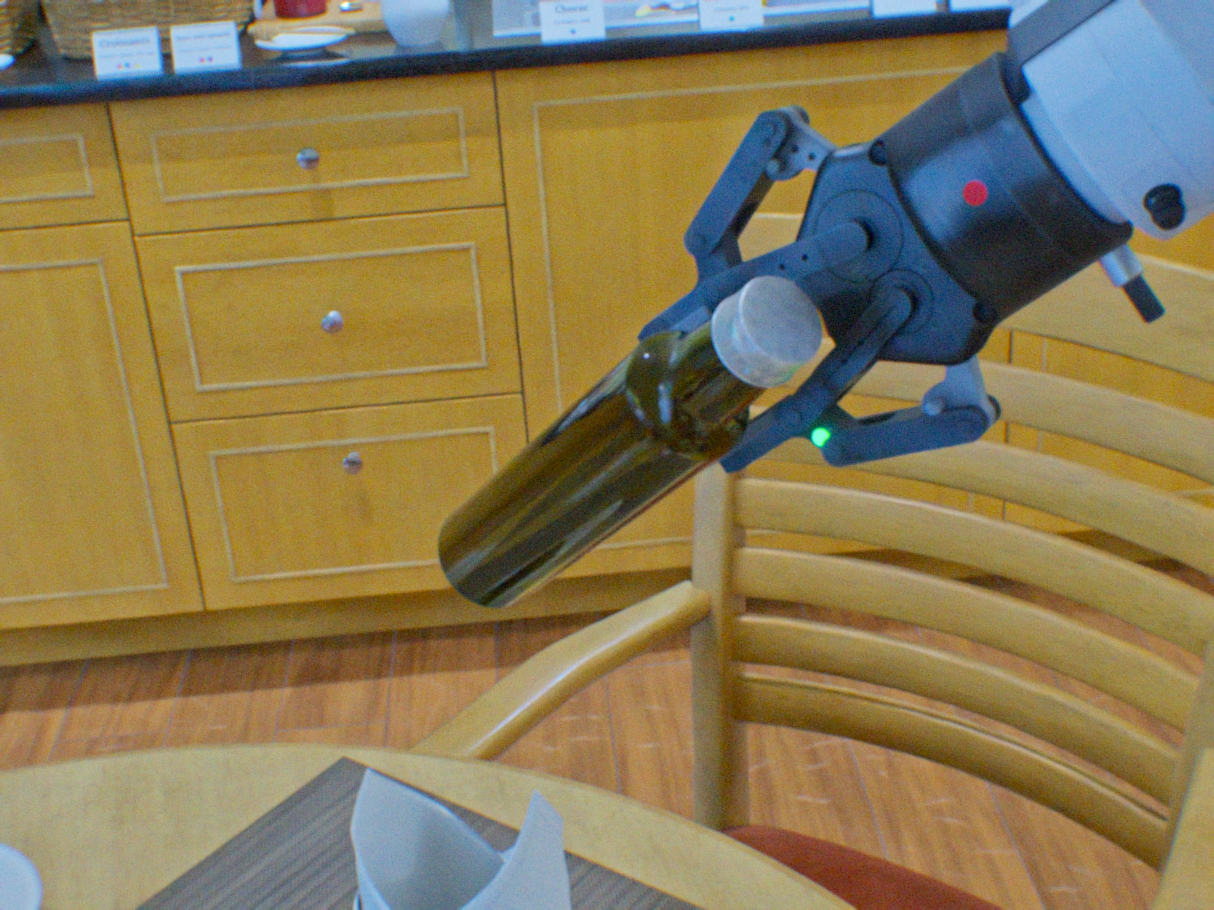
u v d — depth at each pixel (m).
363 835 0.840
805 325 0.544
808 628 1.347
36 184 2.219
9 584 2.468
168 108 2.188
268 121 2.204
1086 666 1.215
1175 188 0.502
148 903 0.972
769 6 2.453
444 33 2.257
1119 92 0.491
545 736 2.344
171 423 2.398
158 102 2.184
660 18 2.244
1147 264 1.142
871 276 0.574
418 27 2.177
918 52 2.225
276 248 2.278
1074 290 1.180
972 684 1.285
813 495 1.319
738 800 1.438
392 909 0.873
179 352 2.332
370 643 2.595
